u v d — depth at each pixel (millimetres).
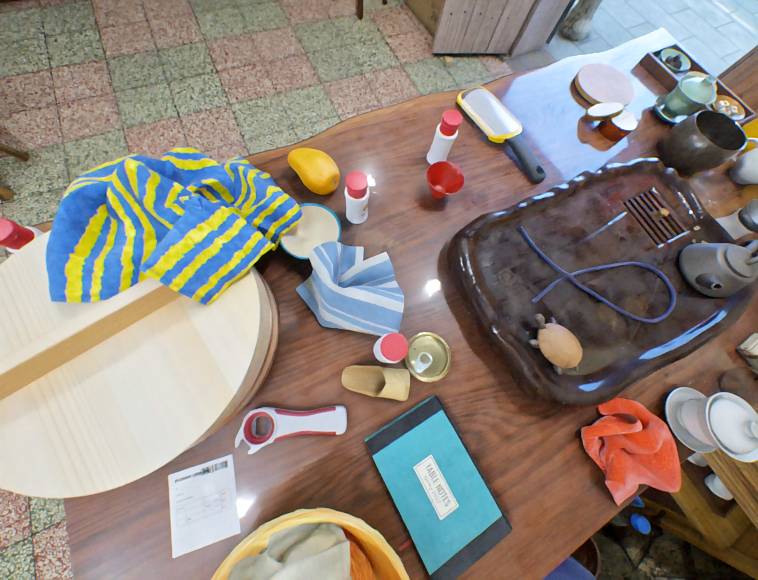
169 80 1505
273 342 372
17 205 1205
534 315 380
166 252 257
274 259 440
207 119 1445
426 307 438
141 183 268
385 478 349
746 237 545
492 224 437
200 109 1462
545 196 459
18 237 330
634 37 2038
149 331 287
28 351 238
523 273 424
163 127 1404
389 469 352
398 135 546
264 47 1652
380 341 345
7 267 294
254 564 294
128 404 265
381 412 384
